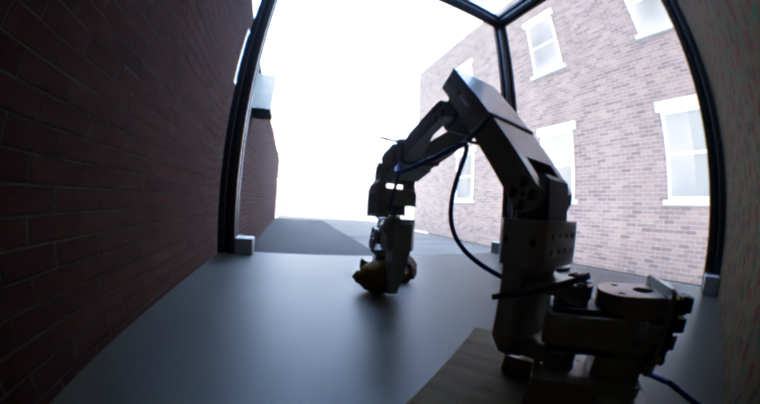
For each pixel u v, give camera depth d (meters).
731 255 0.095
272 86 3.279
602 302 0.097
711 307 0.120
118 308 0.594
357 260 0.563
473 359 0.165
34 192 0.229
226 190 0.486
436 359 0.183
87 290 0.430
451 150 0.181
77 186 0.410
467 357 0.169
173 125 1.074
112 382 0.073
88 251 0.462
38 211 0.245
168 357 0.125
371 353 0.191
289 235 6.498
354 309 0.286
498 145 0.153
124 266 0.679
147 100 0.765
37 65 0.157
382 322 0.255
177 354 0.133
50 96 0.236
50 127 0.263
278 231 7.080
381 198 0.319
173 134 1.093
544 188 0.127
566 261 0.132
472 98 0.176
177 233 1.251
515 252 0.134
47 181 0.277
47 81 0.210
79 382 0.054
